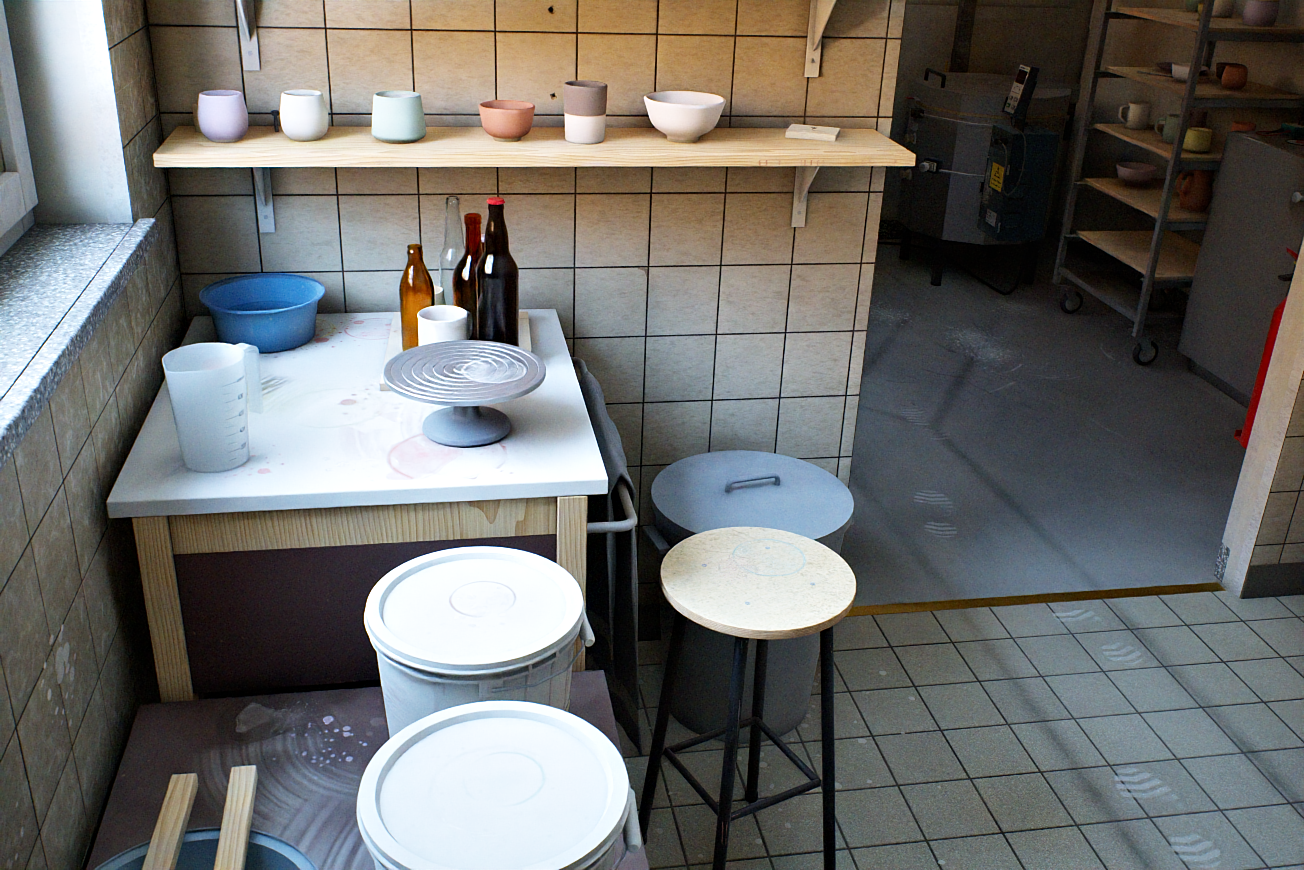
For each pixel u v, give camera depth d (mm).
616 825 1265
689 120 2209
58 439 1555
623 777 1327
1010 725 2658
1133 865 2293
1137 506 3615
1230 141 4251
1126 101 5542
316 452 1850
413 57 2256
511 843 1242
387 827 1256
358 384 2092
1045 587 3181
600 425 2154
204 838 1442
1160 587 3200
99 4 1858
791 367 2659
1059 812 2415
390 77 2262
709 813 2375
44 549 1484
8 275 1735
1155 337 4971
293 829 1605
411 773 1331
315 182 2318
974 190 5241
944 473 3765
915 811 2402
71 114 1916
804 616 1893
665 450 2691
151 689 1993
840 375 2688
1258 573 3138
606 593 2167
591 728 1399
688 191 2453
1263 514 3066
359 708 1837
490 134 2202
